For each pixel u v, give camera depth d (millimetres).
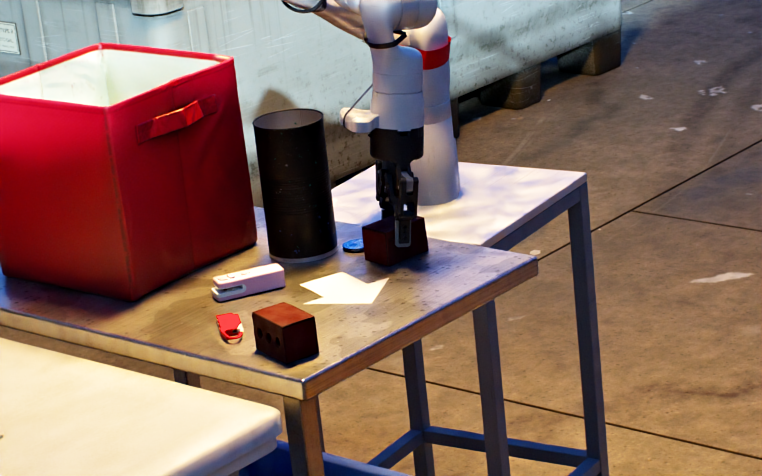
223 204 3200
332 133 5919
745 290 5253
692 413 4624
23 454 2718
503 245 3610
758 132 6421
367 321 2925
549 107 6889
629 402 4710
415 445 4166
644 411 4658
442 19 3681
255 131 3141
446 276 3056
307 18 5767
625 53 7405
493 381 3621
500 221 3637
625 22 7800
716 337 4999
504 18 6707
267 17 5657
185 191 3140
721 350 4925
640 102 6838
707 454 4431
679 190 6001
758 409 4609
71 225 3109
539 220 3707
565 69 7242
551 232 5786
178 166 3121
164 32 5412
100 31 5531
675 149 6350
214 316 3002
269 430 2740
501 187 3805
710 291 5271
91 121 3015
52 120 3063
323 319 2949
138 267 3078
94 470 2651
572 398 4761
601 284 5390
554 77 7213
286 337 2803
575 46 7029
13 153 3136
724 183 6017
